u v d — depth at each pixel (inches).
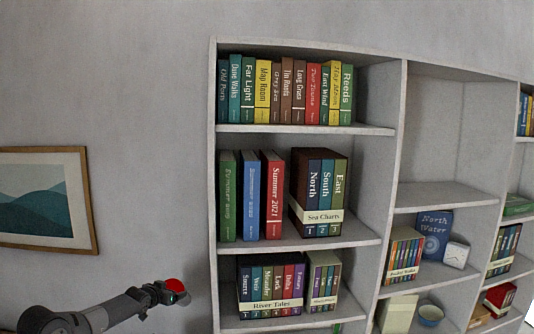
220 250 32.06
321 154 35.35
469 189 42.29
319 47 28.92
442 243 43.92
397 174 32.86
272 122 31.90
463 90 44.91
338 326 41.62
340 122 32.98
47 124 37.78
